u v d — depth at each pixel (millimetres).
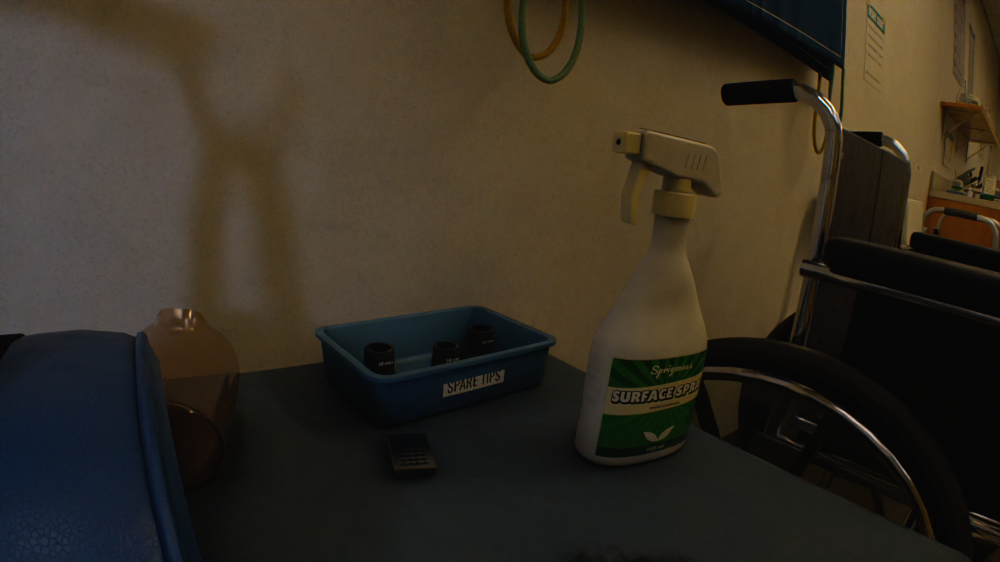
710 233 1045
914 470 445
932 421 459
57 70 385
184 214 498
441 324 615
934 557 281
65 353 160
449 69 632
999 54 3947
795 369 559
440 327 614
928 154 2165
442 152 657
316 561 283
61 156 410
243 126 512
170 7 433
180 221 497
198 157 493
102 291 463
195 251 514
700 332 414
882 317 506
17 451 109
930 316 462
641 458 417
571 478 398
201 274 523
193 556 124
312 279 600
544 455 430
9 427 115
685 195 380
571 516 351
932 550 289
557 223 795
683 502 370
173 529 119
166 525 119
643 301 392
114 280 469
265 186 542
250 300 562
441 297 709
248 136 518
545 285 812
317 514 327
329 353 503
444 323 617
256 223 546
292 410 460
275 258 568
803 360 550
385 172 620
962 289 399
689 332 405
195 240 511
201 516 302
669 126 893
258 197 541
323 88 550
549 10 692
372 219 625
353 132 584
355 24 550
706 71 922
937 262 421
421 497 360
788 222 1257
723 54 942
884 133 1635
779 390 541
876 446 452
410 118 620
